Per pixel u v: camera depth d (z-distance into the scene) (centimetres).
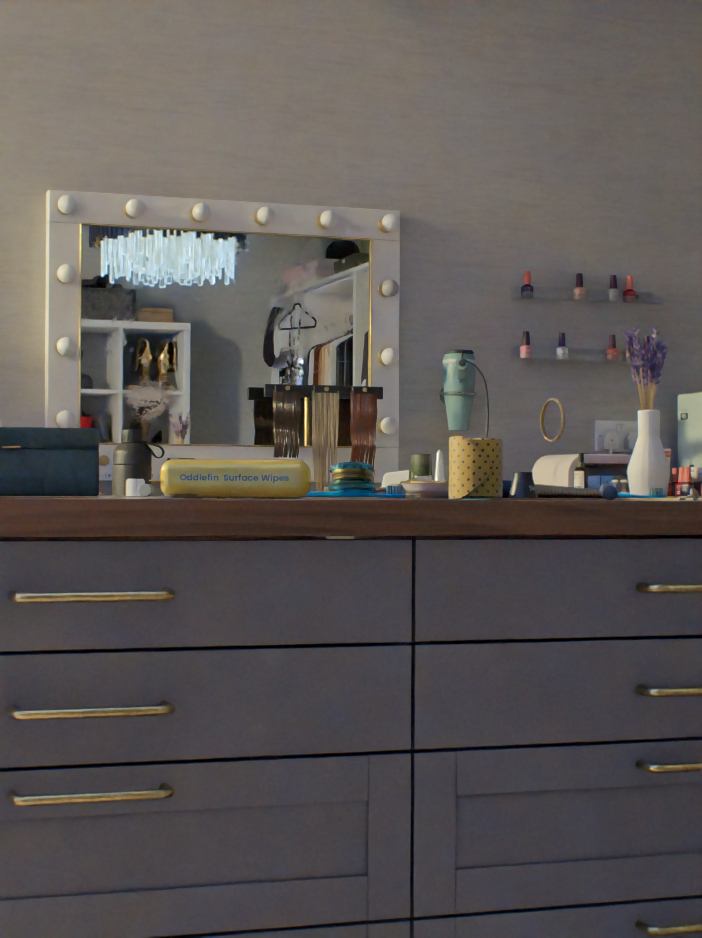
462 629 196.1
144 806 184.5
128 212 422.1
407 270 454.1
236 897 187.6
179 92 435.2
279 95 443.5
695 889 205.3
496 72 462.5
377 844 192.7
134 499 183.0
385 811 193.1
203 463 204.0
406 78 454.5
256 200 441.3
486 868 196.9
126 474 390.4
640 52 476.1
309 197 445.8
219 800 187.1
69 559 182.2
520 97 464.7
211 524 185.5
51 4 425.3
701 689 201.3
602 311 471.9
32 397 423.1
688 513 203.7
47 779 181.3
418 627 194.5
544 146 466.8
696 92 481.5
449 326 457.7
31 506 179.5
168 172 434.2
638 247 475.5
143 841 184.9
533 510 197.4
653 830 204.1
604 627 201.8
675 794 205.1
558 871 199.7
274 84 443.1
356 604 192.2
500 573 197.7
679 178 479.6
